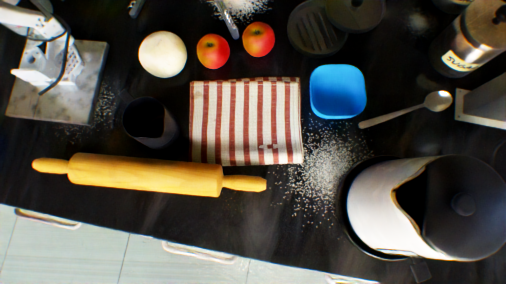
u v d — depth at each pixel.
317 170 0.558
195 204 0.549
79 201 0.553
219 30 0.618
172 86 0.595
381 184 0.409
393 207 0.363
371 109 0.579
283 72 0.597
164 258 1.359
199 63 0.604
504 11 0.451
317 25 0.611
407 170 0.370
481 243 0.317
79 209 0.550
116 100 0.592
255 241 0.534
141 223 0.544
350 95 0.578
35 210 0.551
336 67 0.558
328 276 0.608
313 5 0.619
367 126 0.571
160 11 0.630
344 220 0.520
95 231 1.387
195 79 0.597
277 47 0.608
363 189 0.458
